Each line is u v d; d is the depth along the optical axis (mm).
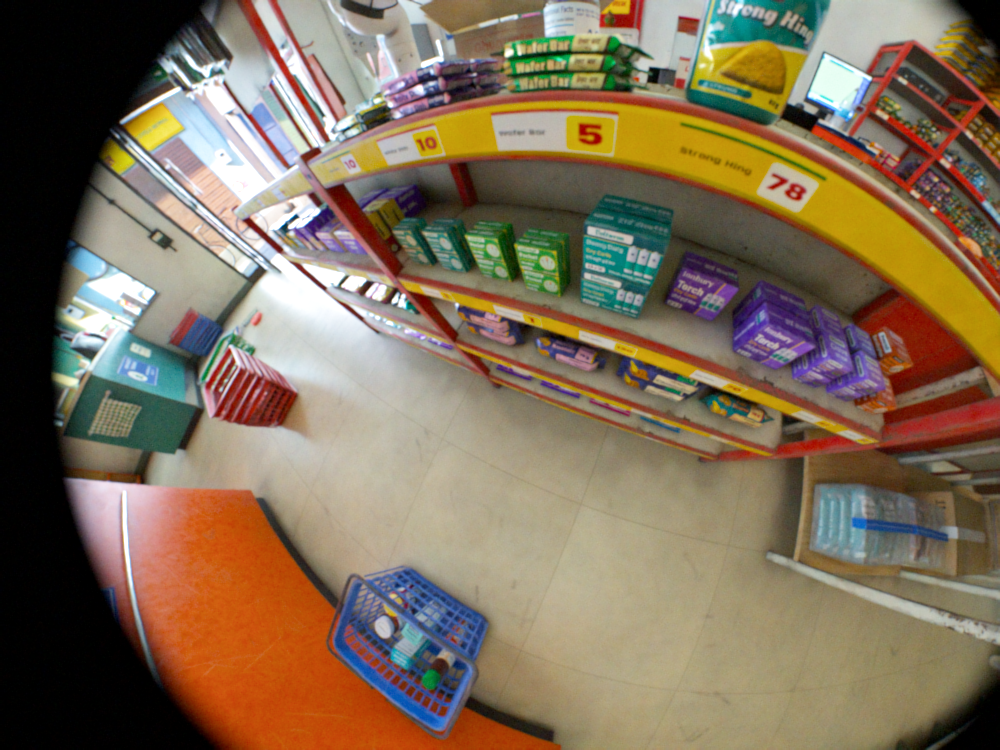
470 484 688
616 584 554
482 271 272
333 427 743
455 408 805
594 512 659
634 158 85
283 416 726
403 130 88
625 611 512
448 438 755
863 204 51
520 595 534
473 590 531
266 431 697
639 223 163
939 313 54
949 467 555
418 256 283
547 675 406
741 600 495
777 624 431
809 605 441
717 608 493
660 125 67
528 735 258
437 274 290
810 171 55
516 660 427
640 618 499
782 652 374
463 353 563
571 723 315
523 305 258
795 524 593
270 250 1775
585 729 303
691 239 328
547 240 212
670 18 679
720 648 422
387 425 764
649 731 289
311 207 2510
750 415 378
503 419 792
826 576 327
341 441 720
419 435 754
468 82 91
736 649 412
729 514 637
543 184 327
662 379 364
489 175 331
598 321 249
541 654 442
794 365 220
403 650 314
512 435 767
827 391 209
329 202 162
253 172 1700
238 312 1183
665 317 253
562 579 562
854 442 223
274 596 260
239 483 547
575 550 605
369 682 217
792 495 644
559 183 318
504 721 296
